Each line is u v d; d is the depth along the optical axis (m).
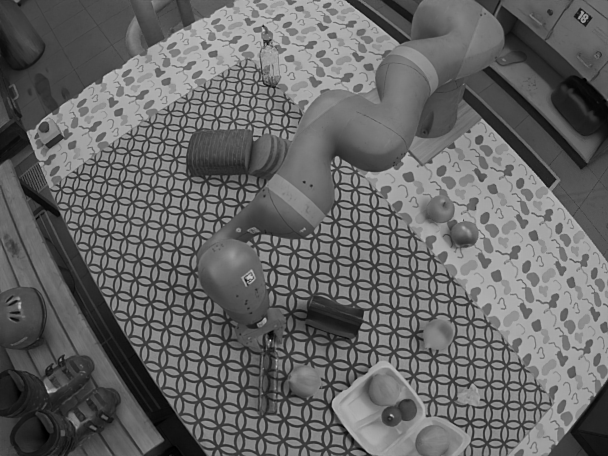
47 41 2.359
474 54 0.810
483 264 1.068
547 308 1.020
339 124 0.764
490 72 2.183
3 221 1.400
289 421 0.929
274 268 1.064
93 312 1.728
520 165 1.179
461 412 0.929
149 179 1.155
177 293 1.039
